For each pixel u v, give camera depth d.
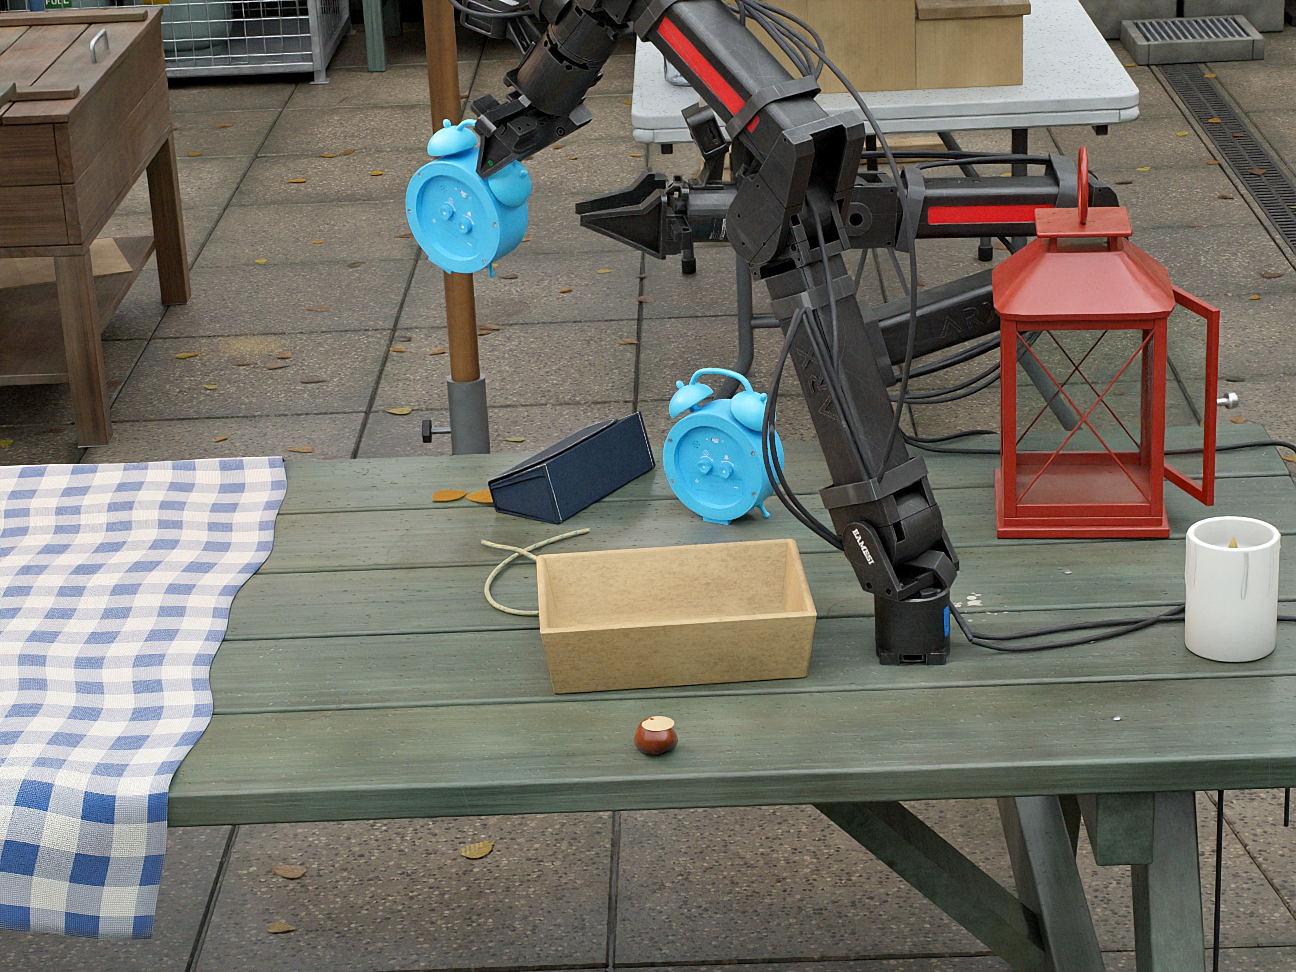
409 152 6.953
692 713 2.159
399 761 2.105
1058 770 2.056
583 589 2.324
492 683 2.229
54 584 2.464
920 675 2.205
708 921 3.324
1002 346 2.502
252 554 2.508
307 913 3.388
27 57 5.229
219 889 3.460
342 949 3.304
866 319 2.611
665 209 2.515
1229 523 2.227
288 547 2.523
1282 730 2.086
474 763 2.096
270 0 7.649
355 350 5.466
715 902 3.366
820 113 2.165
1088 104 4.034
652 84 4.238
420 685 2.232
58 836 2.066
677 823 3.560
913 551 2.206
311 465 2.721
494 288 5.816
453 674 2.248
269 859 3.522
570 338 5.474
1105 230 2.390
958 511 2.529
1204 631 2.201
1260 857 3.411
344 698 2.215
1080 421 2.421
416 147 6.996
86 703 2.227
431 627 2.339
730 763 2.076
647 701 2.183
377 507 2.609
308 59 7.758
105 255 5.662
